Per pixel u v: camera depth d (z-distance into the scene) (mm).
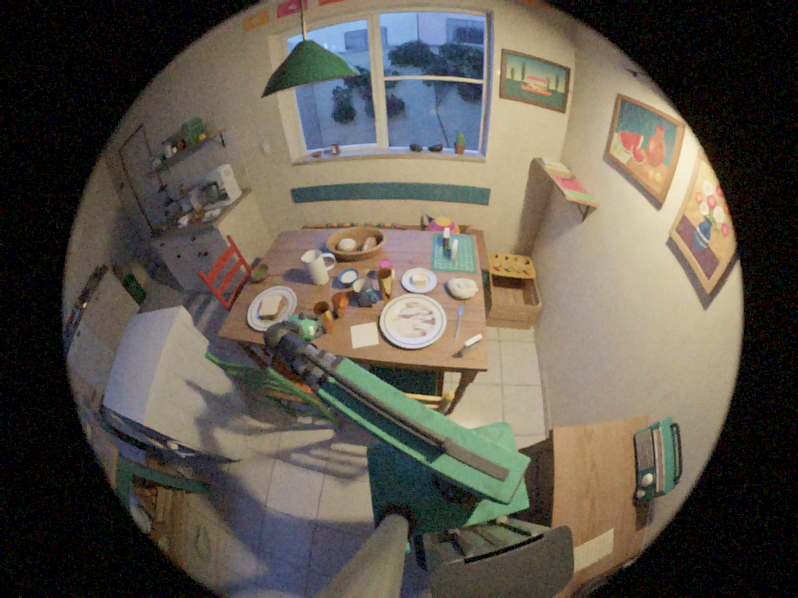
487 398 1525
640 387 615
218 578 597
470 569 222
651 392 547
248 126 1278
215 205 1531
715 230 238
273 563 831
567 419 1119
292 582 756
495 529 355
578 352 1133
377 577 102
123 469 447
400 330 976
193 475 1127
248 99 1098
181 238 1542
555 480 484
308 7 564
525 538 250
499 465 345
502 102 1072
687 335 407
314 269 1066
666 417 393
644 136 451
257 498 1118
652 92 272
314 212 1910
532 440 1320
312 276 1104
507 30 654
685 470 246
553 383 1374
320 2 543
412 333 966
